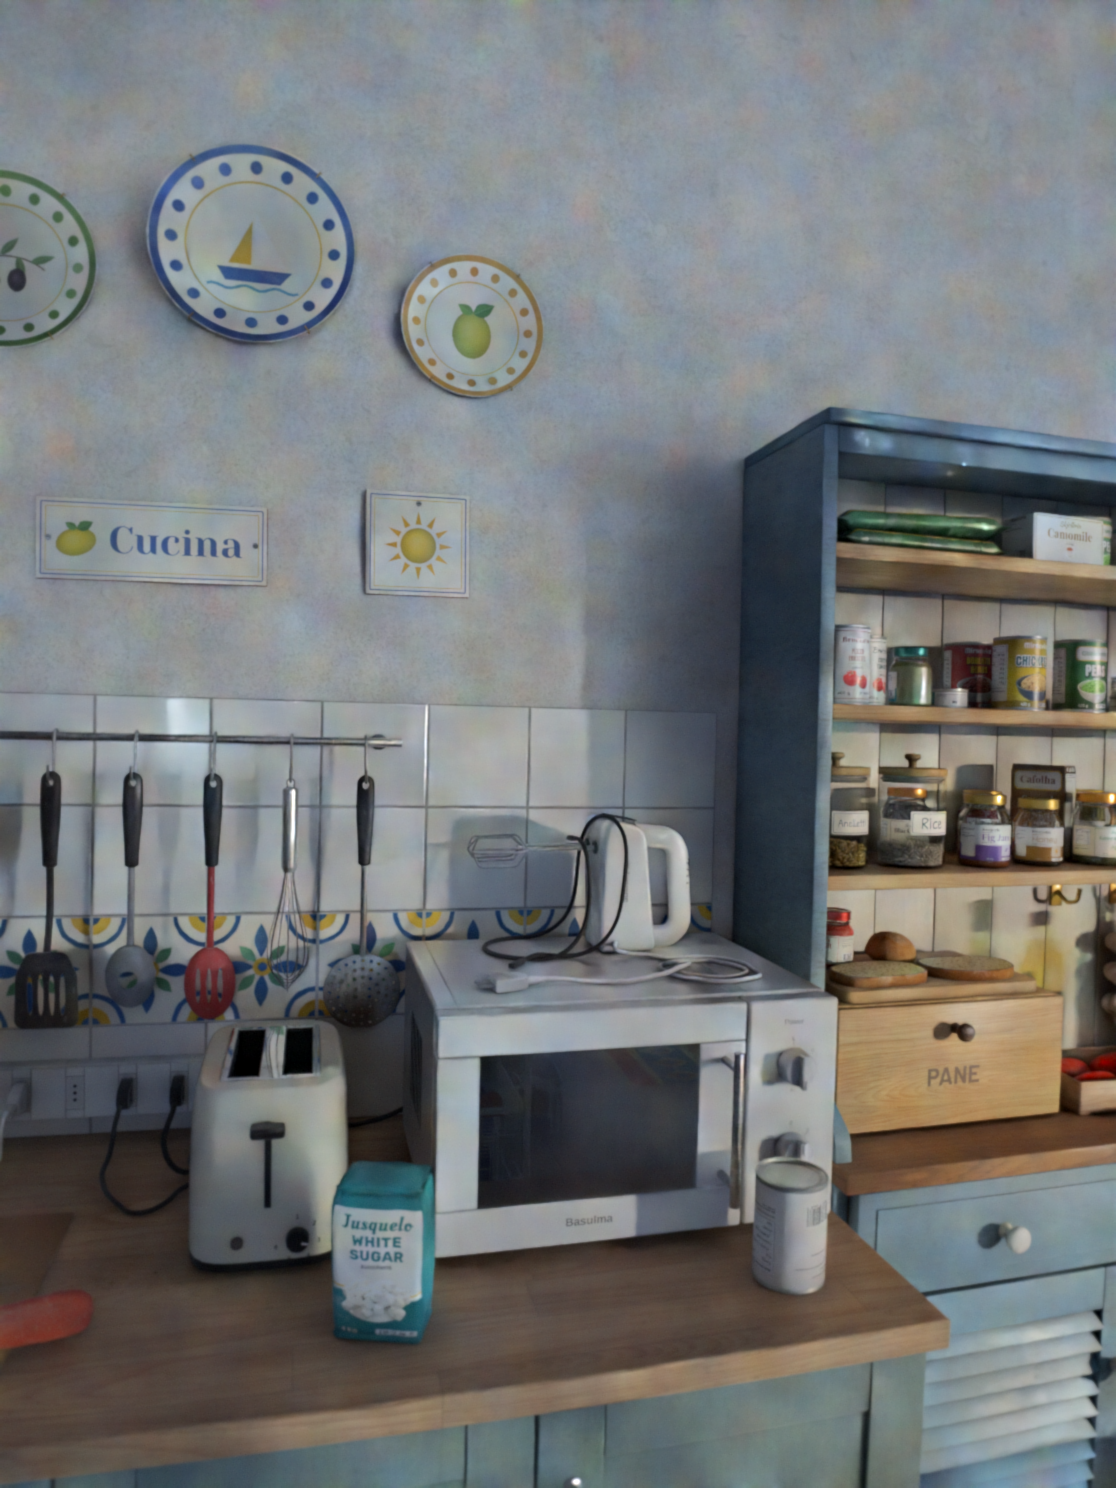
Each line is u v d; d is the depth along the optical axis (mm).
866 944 1479
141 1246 1022
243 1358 844
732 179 1514
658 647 1495
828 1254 1043
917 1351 915
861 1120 1284
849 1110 1279
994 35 1629
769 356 1533
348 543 1380
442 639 1414
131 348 1305
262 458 1349
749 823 1466
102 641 1303
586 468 1463
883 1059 1290
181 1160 1231
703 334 1506
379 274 1384
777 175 1533
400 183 1389
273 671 1358
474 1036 1000
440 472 1410
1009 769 1626
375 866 1386
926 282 1601
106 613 1303
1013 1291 1250
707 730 1506
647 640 1491
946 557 1322
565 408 1454
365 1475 808
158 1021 1316
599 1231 1036
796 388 1545
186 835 1323
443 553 1403
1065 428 1672
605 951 1287
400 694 1401
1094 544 1438
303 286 1351
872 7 1571
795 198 1541
